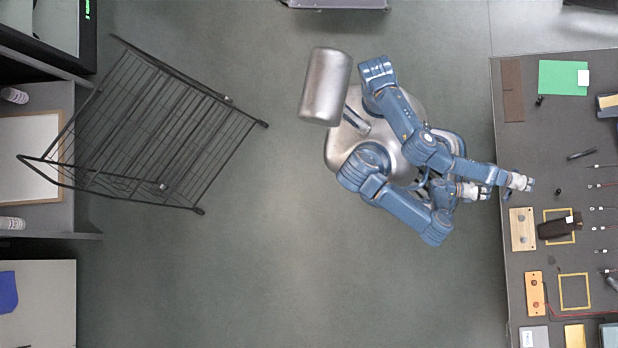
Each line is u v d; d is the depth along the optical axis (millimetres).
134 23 3523
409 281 3351
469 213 3396
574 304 2551
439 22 3526
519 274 2565
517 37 3516
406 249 3372
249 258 3365
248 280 3350
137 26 3521
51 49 3113
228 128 3451
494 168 2190
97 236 3317
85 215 3391
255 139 3444
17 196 3131
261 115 3460
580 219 2580
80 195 3404
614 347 2418
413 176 2423
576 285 2560
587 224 2591
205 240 3376
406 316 3329
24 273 2912
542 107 2650
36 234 2888
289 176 3419
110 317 3326
